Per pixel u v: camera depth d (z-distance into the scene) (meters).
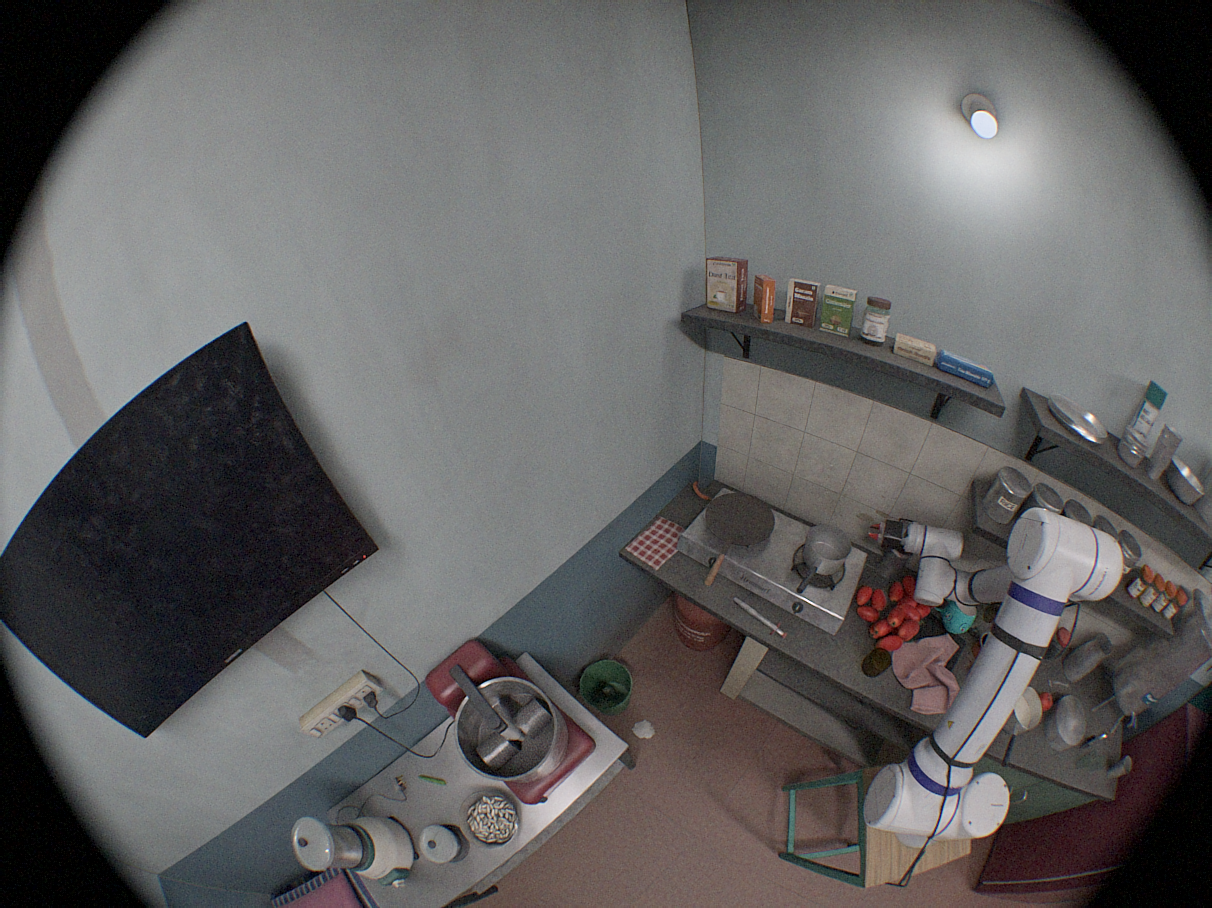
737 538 1.185
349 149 0.311
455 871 0.527
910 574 1.069
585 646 1.467
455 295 0.559
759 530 1.201
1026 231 0.382
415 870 0.505
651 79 0.603
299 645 0.506
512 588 0.966
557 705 0.959
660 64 0.591
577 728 0.818
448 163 0.433
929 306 0.683
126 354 0.171
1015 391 0.591
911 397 0.844
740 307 0.974
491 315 0.630
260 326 0.333
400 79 0.293
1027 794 0.374
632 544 1.371
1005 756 0.408
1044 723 0.446
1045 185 0.276
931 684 0.740
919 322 0.725
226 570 0.330
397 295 0.482
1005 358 0.580
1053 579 0.301
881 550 1.153
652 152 0.727
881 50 0.344
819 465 1.192
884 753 1.035
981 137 0.332
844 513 1.207
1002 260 0.471
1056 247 0.336
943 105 0.347
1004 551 0.761
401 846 0.522
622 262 0.822
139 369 0.195
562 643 1.303
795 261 0.886
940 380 0.597
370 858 0.420
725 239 0.990
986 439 0.711
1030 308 0.468
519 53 0.385
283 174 0.259
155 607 0.224
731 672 1.358
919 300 0.695
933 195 0.516
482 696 0.716
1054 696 0.490
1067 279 0.350
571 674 1.478
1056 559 0.298
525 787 0.680
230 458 0.313
